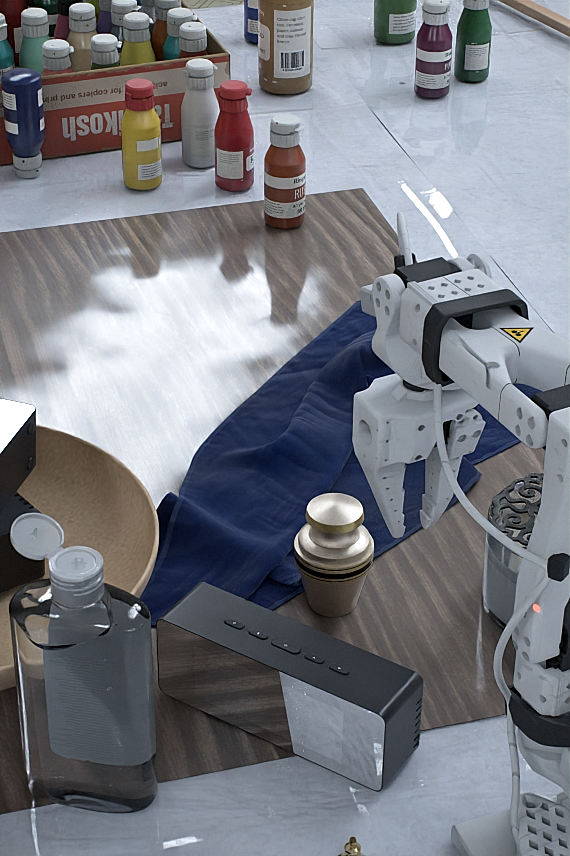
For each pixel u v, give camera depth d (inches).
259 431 52.49
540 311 58.45
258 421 52.93
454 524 48.88
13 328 57.38
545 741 37.64
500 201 65.18
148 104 63.99
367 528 48.63
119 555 44.89
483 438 52.26
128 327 57.48
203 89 65.60
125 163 65.19
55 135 67.33
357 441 41.34
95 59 67.10
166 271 60.56
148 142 64.50
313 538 44.64
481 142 69.36
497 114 71.54
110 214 64.14
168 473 50.79
